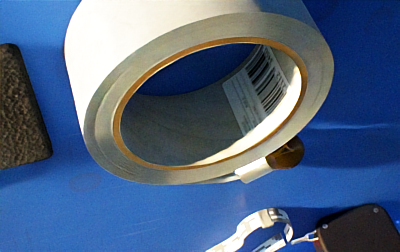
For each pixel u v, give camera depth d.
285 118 0.279
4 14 0.242
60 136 0.313
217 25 0.218
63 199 0.361
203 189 0.401
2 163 0.304
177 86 0.309
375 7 0.306
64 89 0.287
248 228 0.448
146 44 0.214
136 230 0.418
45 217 0.371
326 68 0.257
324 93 0.272
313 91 0.268
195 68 0.302
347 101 0.367
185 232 0.443
